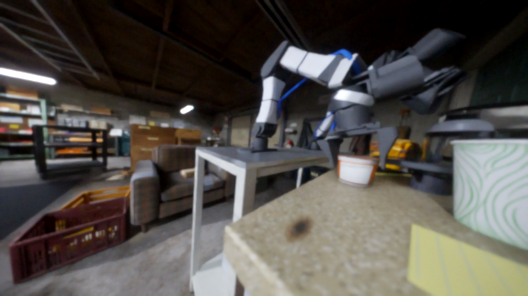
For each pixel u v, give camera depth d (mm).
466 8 982
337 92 233
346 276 62
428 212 131
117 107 3546
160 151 1226
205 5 1075
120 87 3087
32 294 507
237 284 228
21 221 892
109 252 704
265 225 95
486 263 72
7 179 1581
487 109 401
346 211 123
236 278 224
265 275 61
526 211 85
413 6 990
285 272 62
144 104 3940
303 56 298
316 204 133
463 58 1139
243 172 204
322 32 1267
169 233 866
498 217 94
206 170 1530
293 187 1908
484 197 99
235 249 81
